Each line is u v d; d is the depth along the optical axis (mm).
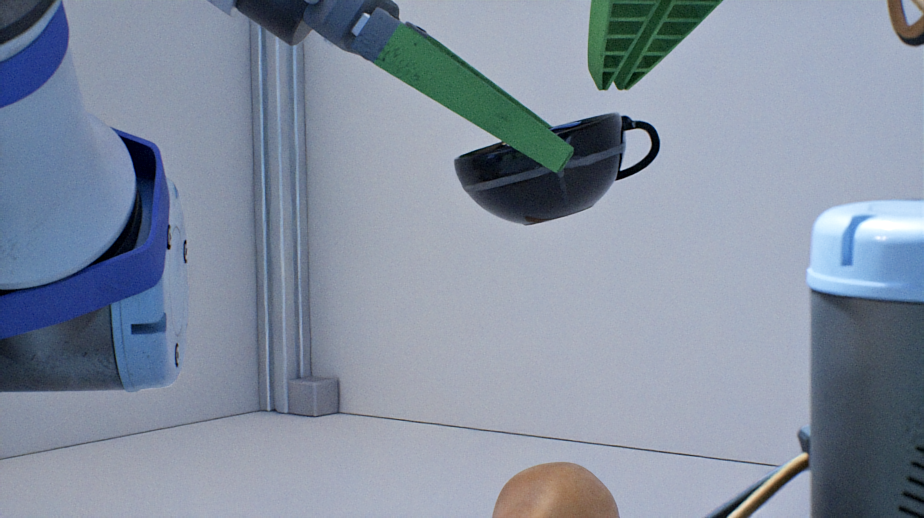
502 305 1772
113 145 948
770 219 1618
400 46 1009
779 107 1606
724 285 1646
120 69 1771
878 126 1560
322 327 1890
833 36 1575
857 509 620
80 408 1758
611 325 1710
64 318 944
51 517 1498
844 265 621
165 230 963
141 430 1805
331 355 1886
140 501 1544
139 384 982
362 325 1862
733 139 1631
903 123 1548
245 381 1887
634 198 1688
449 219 1797
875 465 614
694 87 1648
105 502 1543
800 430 680
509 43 1746
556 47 1720
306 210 1887
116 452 1724
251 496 1555
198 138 1835
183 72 1819
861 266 614
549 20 1722
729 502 683
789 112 1601
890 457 611
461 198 1788
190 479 1617
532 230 1748
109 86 1763
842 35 1571
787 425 1624
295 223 1883
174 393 1829
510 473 1621
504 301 1771
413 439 1759
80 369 969
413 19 1802
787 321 1617
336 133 1862
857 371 617
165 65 1805
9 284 919
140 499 1551
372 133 1839
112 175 936
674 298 1674
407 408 1840
